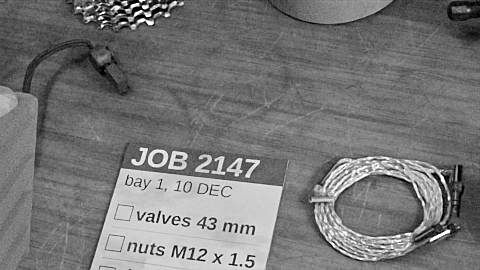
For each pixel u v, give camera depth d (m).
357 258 0.584
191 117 0.657
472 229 0.585
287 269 0.592
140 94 0.673
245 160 0.631
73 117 0.673
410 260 0.581
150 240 0.614
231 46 0.680
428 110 0.629
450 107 0.628
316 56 0.664
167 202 0.625
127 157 0.647
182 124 0.655
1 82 0.698
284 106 0.649
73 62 0.696
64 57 0.700
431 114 0.627
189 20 0.697
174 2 0.703
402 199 0.602
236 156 0.633
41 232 0.633
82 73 0.690
